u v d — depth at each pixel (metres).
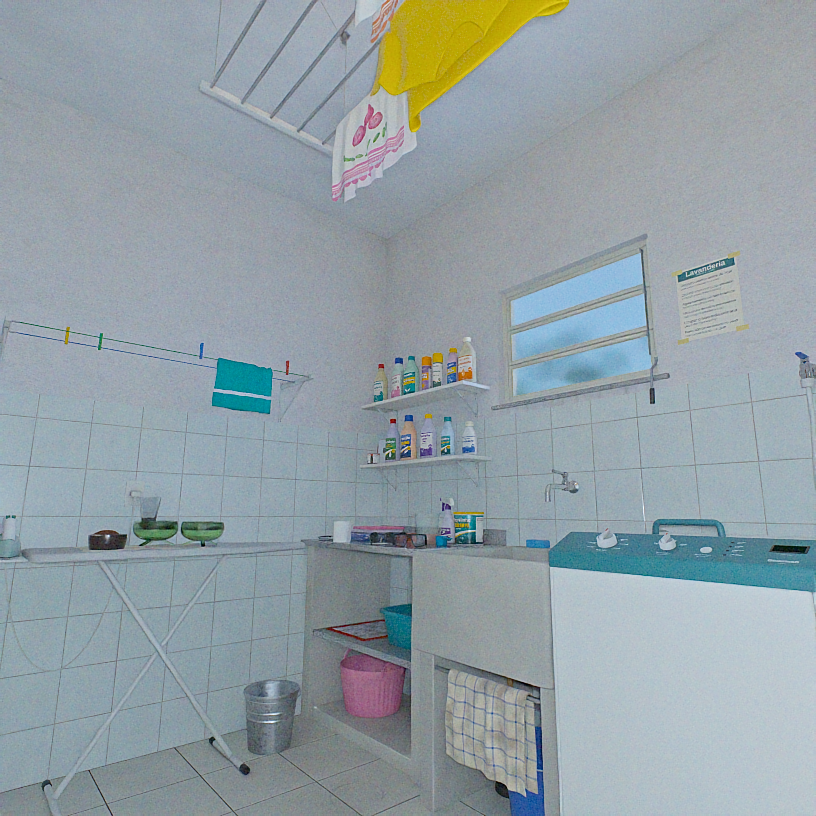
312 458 3.002
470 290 2.918
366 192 3.091
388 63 1.367
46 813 1.832
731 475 1.812
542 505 2.379
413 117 1.334
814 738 0.999
